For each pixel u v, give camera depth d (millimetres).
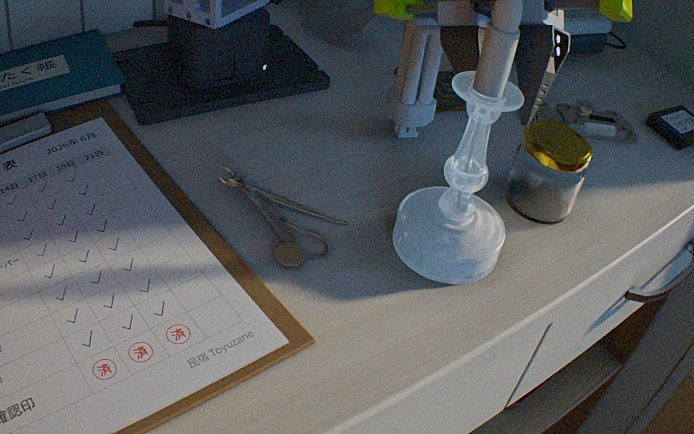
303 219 448
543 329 471
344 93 583
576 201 503
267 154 500
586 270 441
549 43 350
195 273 390
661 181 545
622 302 592
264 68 569
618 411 1057
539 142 446
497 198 492
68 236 399
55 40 584
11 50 570
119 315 357
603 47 740
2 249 381
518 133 570
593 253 456
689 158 588
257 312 374
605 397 1079
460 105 584
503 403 535
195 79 539
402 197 479
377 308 394
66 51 567
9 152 458
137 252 397
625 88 685
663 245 570
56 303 356
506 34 333
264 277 403
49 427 293
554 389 907
